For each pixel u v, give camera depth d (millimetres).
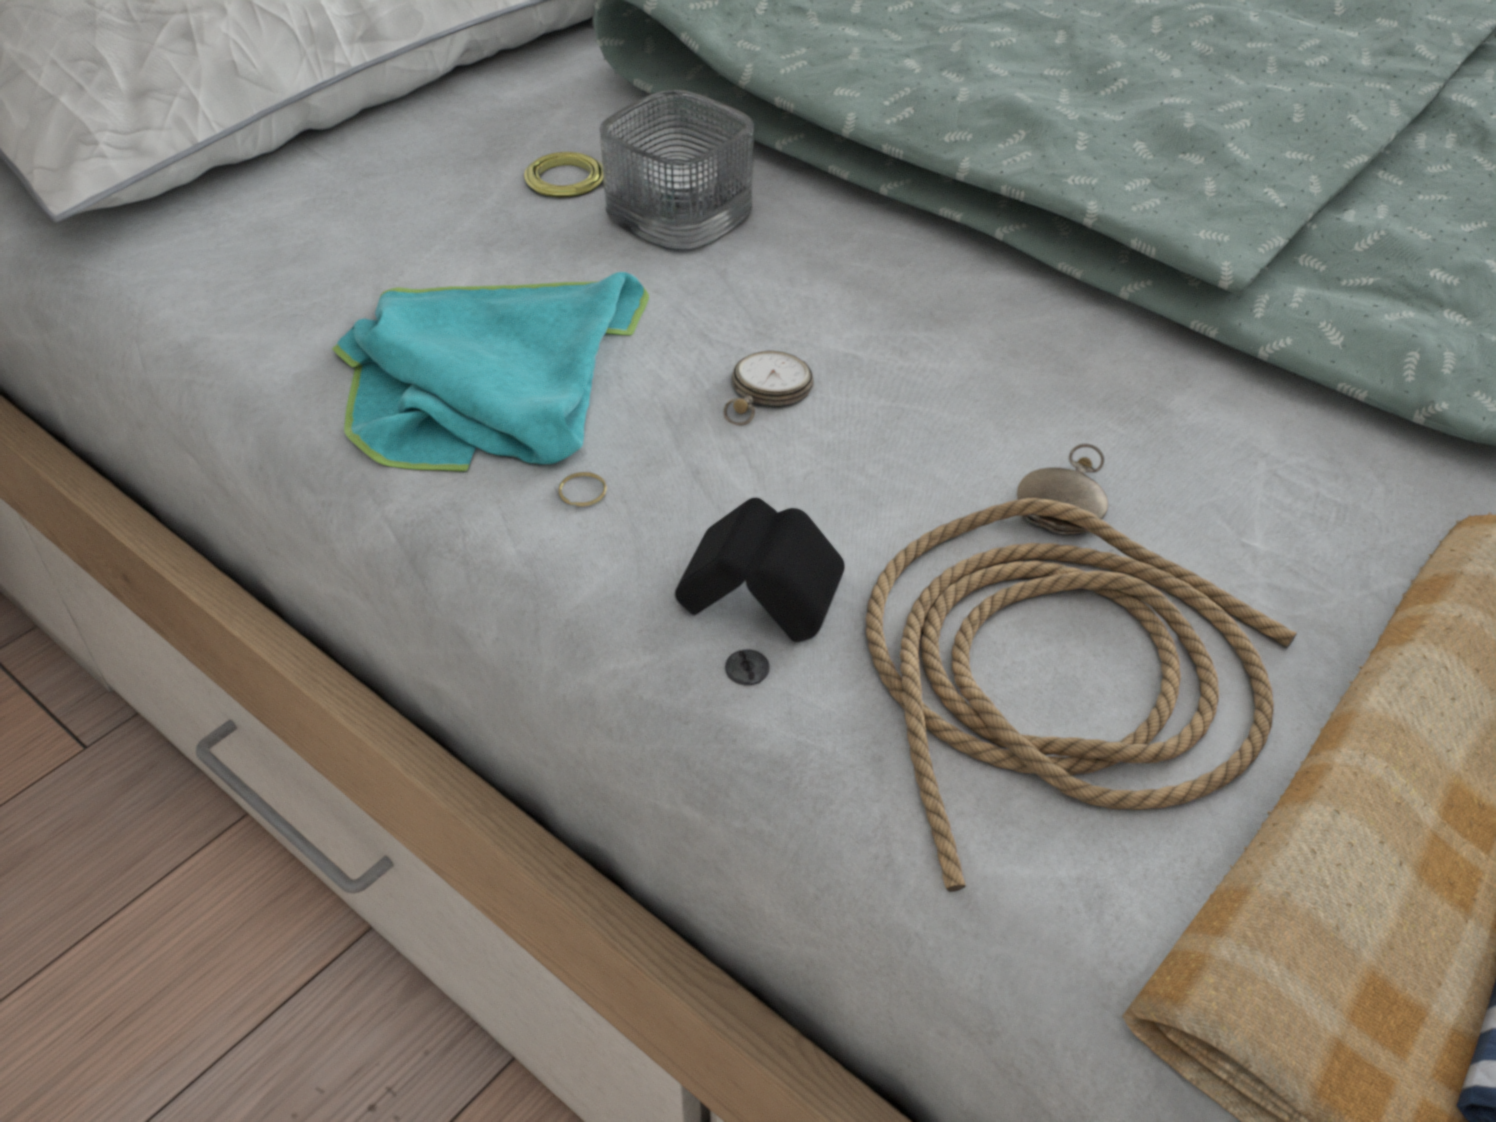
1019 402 856
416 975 1129
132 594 1036
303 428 830
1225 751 664
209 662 995
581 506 781
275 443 828
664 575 744
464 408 807
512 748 805
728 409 844
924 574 748
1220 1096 544
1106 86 1036
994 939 599
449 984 1069
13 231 979
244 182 1025
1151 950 589
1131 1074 568
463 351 843
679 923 783
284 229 980
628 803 733
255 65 987
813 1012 729
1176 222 897
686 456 815
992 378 872
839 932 651
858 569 749
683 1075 797
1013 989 594
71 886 1182
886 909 625
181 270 941
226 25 980
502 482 793
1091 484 784
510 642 737
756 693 686
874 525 775
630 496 789
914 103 1005
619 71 1109
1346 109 1012
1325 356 854
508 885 816
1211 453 823
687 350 887
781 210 1011
